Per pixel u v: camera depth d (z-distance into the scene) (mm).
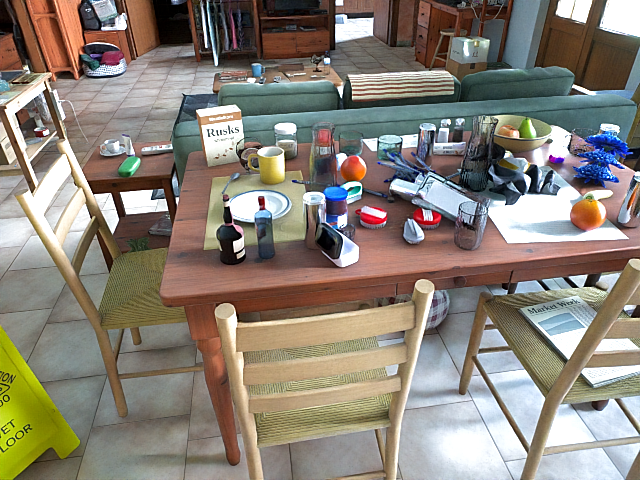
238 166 1499
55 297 2118
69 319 1993
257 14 5826
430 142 1409
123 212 2340
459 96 1953
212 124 1433
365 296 1125
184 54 6465
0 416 1274
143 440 1506
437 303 1800
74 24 5373
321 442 1488
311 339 783
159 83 5201
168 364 1773
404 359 884
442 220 1195
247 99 1815
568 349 1191
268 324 754
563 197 1283
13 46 4032
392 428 1063
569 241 1104
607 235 1120
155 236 2192
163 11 9343
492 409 1578
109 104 4576
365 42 6935
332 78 3623
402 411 1019
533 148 1494
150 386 1687
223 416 1276
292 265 1045
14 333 1928
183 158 1703
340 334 787
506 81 1930
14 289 2172
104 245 2054
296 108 1856
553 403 1092
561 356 1186
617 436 1486
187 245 1120
